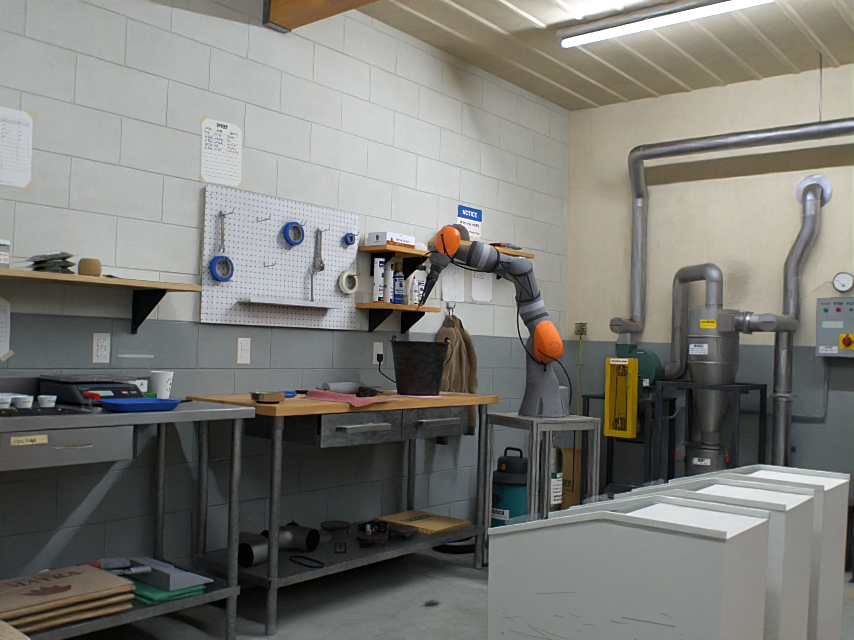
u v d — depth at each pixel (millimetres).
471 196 5093
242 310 3724
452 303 4955
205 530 3510
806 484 2755
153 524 3408
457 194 4984
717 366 4793
